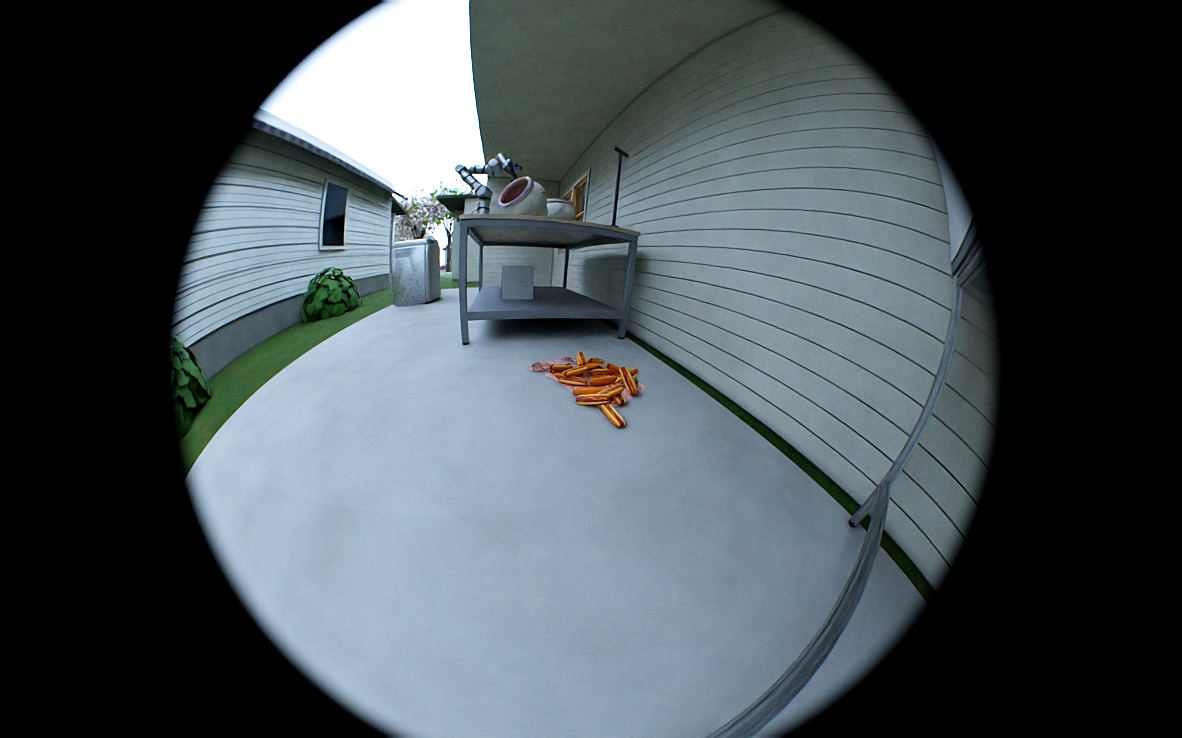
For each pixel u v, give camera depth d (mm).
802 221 612
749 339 1018
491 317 1522
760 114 524
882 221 258
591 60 870
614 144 2030
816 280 629
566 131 2286
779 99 367
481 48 548
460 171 1570
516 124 2024
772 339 888
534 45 638
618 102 1530
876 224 290
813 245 600
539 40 581
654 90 1143
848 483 473
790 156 521
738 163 811
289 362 907
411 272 2662
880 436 375
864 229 350
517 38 520
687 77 773
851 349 517
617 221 2225
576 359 1388
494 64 807
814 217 550
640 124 1498
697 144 1018
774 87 334
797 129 401
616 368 1204
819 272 606
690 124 994
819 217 527
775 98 381
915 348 241
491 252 4799
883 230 270
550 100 1536
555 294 2513
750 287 972
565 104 1627
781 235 737
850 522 346
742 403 1074
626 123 1705
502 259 4954
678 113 1041
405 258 2539
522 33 468
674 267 1516
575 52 763
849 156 253
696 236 1266
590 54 787
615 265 2366
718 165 940
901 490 224
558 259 4810
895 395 328
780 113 421
